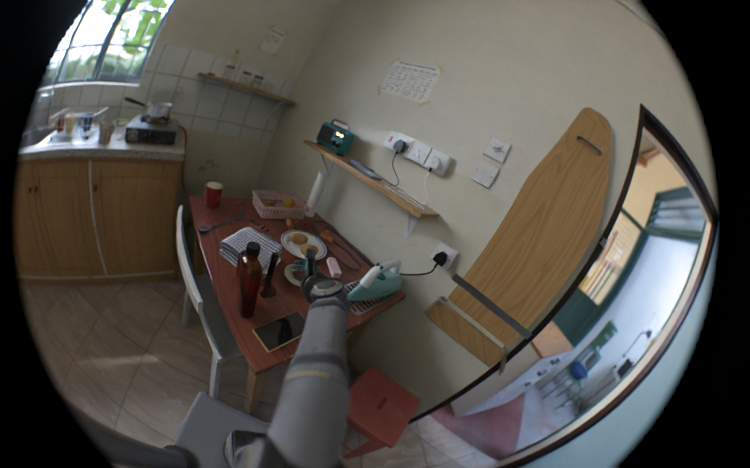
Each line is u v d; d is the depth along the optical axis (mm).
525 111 614
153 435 244
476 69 709
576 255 494
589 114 419
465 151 779
